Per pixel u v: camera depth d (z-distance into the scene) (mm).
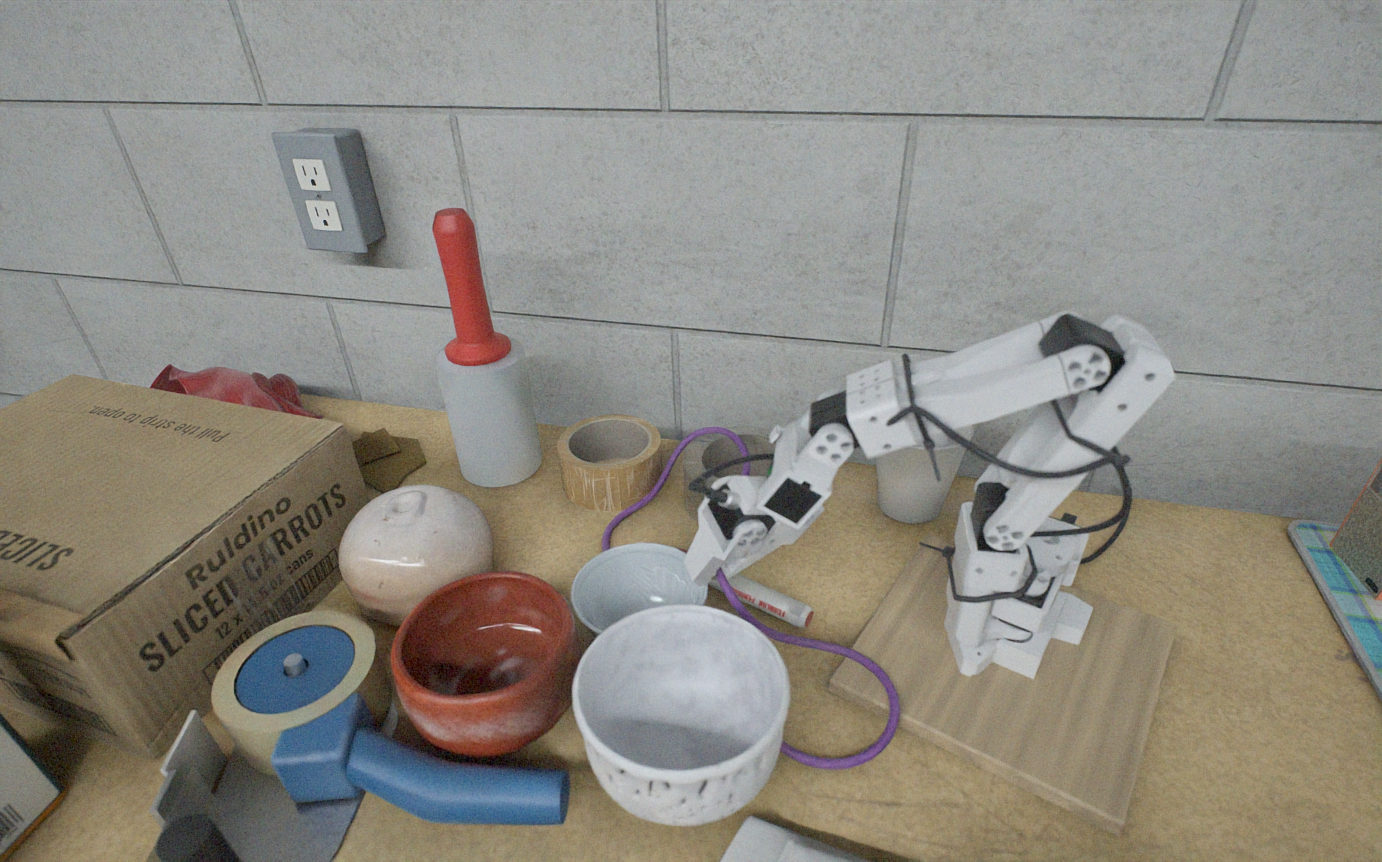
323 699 490
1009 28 552
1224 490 706
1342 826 450
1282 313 609
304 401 914
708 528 515
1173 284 619
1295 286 596
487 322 688
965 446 394
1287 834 447
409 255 805
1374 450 649
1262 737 499
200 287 911
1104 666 533
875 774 488
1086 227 613
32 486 571
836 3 573
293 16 693
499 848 458
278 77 731
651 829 464
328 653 523
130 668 485
